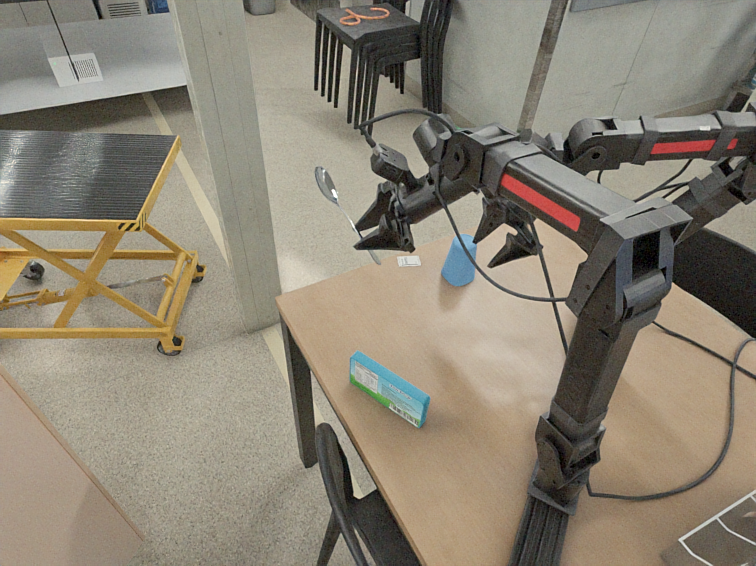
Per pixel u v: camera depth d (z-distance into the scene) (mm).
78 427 1574
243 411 1642
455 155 640
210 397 1672
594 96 2708
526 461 796
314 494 1464
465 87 2896
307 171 2666
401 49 2694
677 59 2870
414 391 786
